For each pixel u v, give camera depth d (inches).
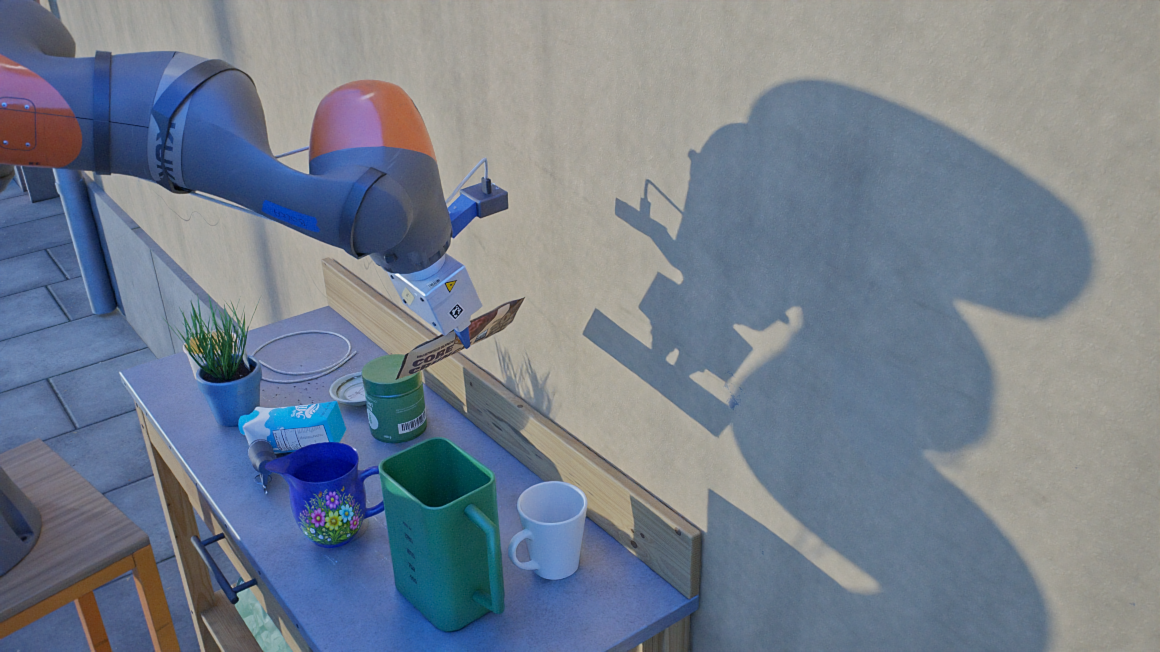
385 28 61.09
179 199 112.24
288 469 54.81
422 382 64.53
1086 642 34.01
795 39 36.25
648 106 43.79
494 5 50.97
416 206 42.20
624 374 51.54
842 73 35.04
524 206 54.43
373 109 41.24
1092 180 29.12
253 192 40.85
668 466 50.84
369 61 64.16
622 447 53.79
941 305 34.63
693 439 48.46
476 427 65.54
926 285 34.88
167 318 130.31
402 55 60.38
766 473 44.83
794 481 43.49
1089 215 29.50
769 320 41.72
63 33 43.06
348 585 53.09
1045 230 30.74
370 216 40.74
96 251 151.18
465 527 47.77
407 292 47.99
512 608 51.29
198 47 90.87
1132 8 26.86
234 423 66.18
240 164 40.46
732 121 40.00
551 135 50.37
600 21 44.67
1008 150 30.93
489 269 59.68
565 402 57.20
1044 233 30.80
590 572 53.42
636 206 46.58
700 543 50.19
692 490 49.79
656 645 52.81
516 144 53.21
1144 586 31.66
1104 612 33.10
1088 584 33.27
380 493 59.81
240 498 59.79
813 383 40.76
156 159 40.95
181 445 64.74
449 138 58.81
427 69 58.45
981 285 33.12
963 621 38.14
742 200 40.88
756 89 38.47
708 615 51.99
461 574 48.68
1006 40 29.93
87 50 126.50
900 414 37.57
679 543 50.52
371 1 61.49
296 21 71.52
